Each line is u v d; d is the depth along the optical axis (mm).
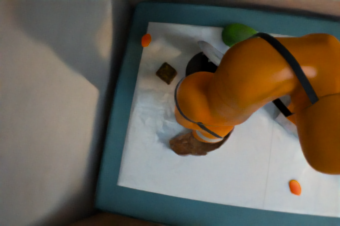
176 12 787
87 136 739
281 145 659
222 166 670
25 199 484
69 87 614
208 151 666
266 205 632
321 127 261
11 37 402
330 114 257
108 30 778
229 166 668
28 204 494
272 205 630
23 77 449
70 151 653
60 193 619
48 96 535
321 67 265
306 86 262
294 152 650
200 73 410
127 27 925
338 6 693
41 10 465
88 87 709
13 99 430
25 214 485
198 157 684
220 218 643
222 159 674
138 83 753
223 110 356
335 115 254
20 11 410
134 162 706
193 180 673
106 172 711
